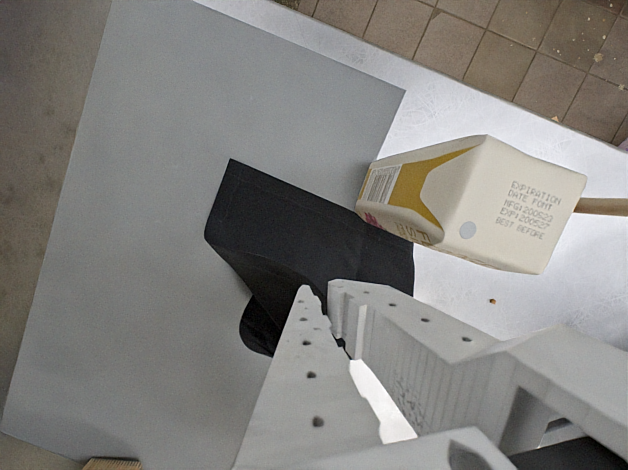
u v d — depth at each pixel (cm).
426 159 10.1
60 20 18.2
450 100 17.8
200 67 17.8
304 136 18.1
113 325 20.6
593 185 18.1
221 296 19.9
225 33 17.4
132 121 18.5
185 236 19.4
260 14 17.6
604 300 19.1
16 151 19.6
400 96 17.5
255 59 17.6
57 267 20.2
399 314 7.3
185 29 17.5
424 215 9.4
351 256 18.9
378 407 21.0
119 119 18.5
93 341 20.9
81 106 18.9
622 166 17.8
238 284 19.7
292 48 17.4
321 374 5.3
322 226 18.7
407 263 18.2
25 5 18.2
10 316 21.4
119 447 22.1
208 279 19.8
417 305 7.8
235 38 17.4
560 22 100.9
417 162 10.7
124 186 19.1
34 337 21.1
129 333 20.6
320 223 18.7
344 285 9.2
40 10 18.2
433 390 5.9
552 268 19.0
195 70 17.8
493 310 19.6
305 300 8.3
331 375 5.2
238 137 18.3
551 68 103.2
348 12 103.8
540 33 101.8
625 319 19.2
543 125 17.7
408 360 6.6
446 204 8.6
